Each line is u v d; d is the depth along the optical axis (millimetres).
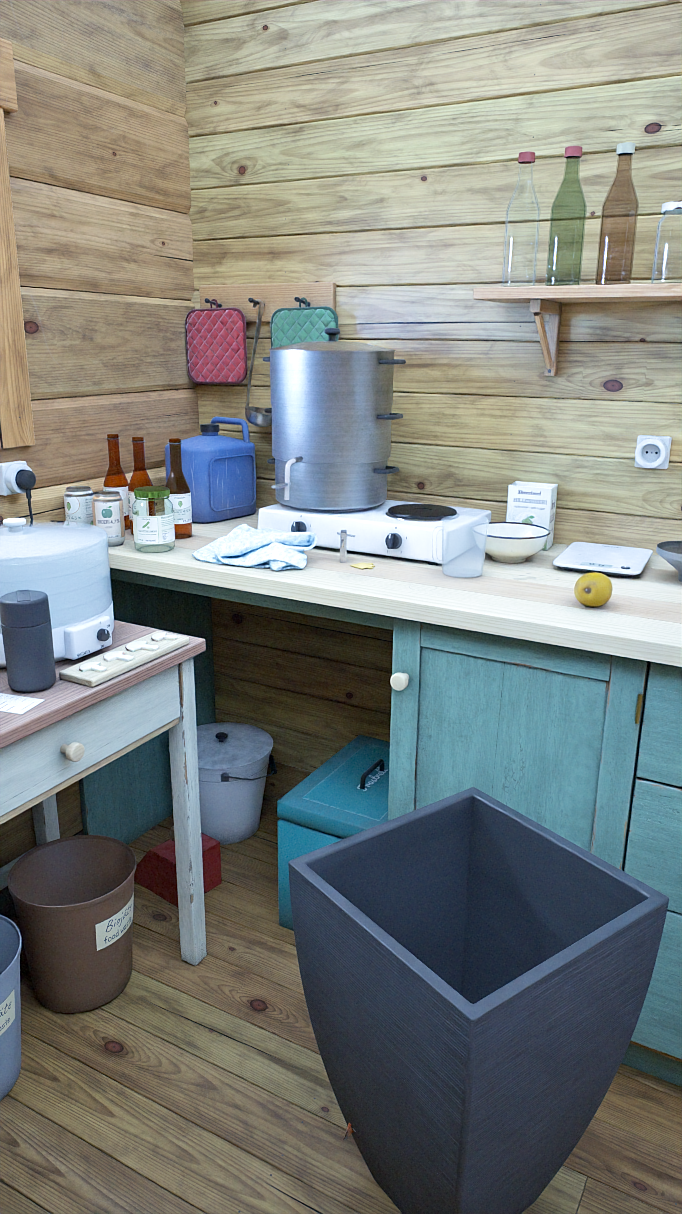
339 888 1332
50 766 1442
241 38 2057
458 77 1841
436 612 1509
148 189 2100
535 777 1544
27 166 1789
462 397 2019
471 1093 1027
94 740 1527
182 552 1873
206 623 2544
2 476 1830
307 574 1706
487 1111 1067
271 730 2571
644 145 1705
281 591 1661
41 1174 1440
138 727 1627
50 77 1808
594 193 1771
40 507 1958
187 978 1887
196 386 2382
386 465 1968
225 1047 1703
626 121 1709
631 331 1804
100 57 1914
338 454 1855
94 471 2089
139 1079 1627
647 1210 1391
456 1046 1017
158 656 1622
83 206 1934
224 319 2221
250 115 2096
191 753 1783
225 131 2142
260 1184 1427
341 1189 1420
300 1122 1541
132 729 1613
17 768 1379
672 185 1699
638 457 1821
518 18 1756
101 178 1966
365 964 1152
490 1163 1133
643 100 1686
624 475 1886
